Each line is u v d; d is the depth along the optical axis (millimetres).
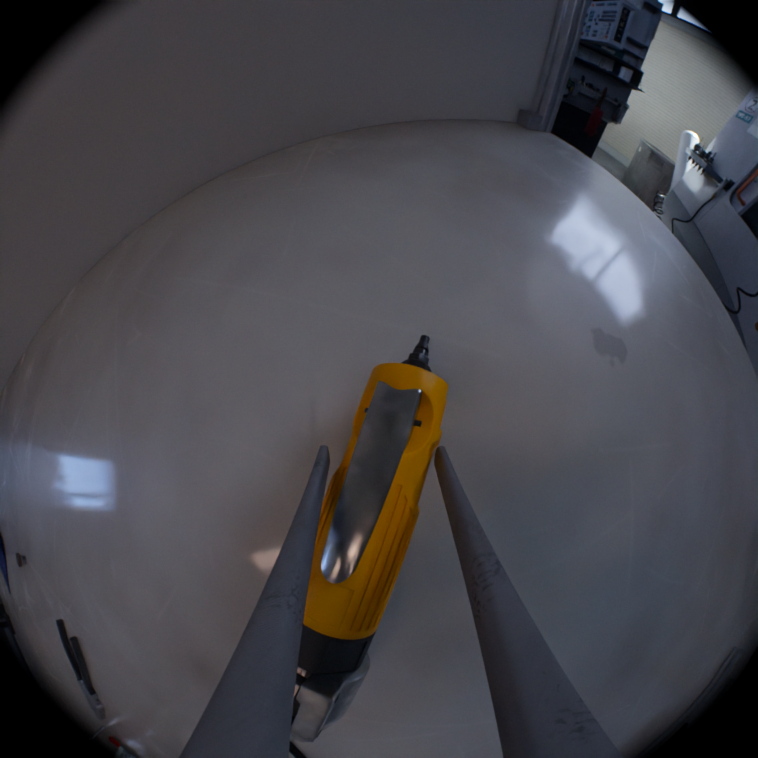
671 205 863
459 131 282
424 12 116
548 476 121
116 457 128
